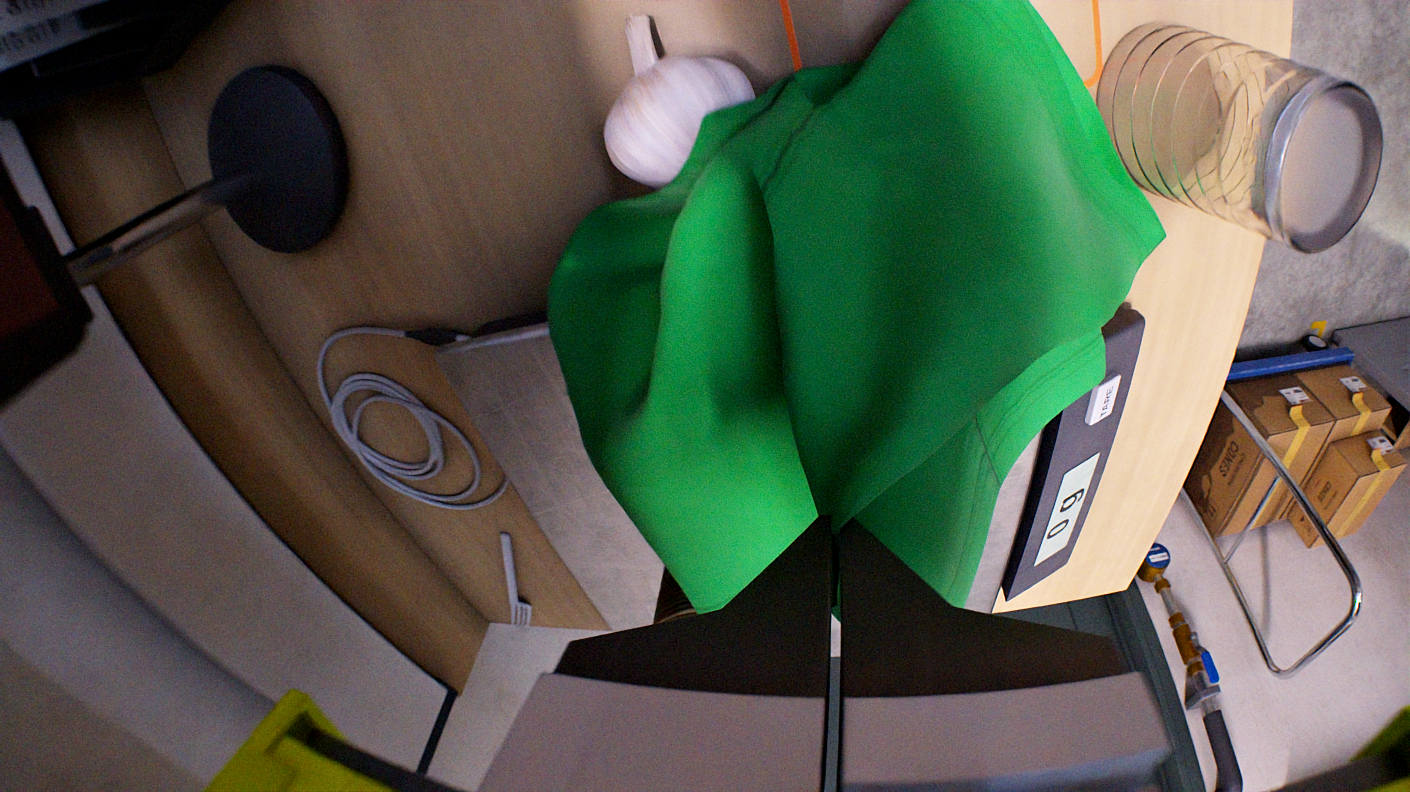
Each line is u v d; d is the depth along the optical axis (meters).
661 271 0.213
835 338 0.122
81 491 0.152
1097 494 0.286
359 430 0.347
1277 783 0.504
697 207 0.146
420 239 0.245
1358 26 0.430
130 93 0.180
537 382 0.230
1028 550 0.265
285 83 0.182
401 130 0.209
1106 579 0.341
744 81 0.155
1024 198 0.125
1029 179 0.128
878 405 0.112
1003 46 0.143
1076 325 0.138
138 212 0.202
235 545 0.242
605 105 0.196
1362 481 0.631
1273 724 0.598
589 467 0.260
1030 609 1.186
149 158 0.204
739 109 0.146
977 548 0.167
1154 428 0.248
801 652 0.064
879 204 0.139
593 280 0.213
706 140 0.145
